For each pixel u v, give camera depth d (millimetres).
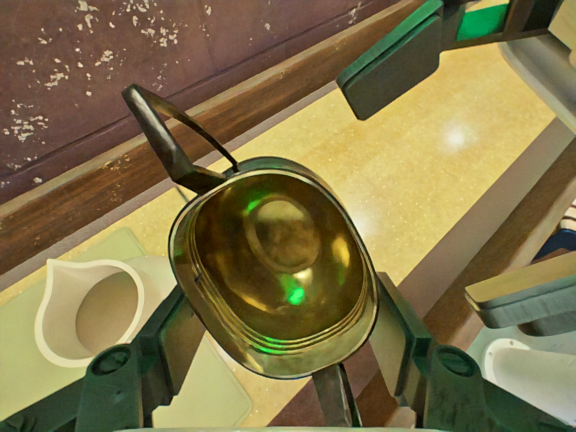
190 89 506
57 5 304
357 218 446
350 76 92
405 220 449
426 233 440
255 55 552
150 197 521
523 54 99
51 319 215
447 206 465
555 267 69
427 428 53
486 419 55
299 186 132
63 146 425
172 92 485
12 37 299
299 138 517
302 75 596
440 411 56
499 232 504
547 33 86
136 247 403
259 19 496
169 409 318
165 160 62
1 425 57
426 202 467
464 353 71
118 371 65
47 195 393
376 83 97
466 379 64
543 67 94
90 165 414
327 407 81
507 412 61
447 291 460
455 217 456
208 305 102
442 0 82
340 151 508
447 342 330
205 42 457
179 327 86
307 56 562
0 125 350
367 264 87
